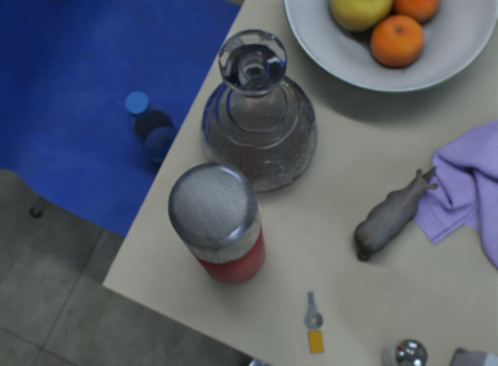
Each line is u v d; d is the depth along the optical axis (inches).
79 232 62.71
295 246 32.18
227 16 47.11
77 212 44.11
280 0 35.35
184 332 60.07
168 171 33.36
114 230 43.49
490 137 31.46
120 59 47.88
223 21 47.20
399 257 31.83
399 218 30.22
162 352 59.73
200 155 33.49
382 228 29.90
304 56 34.52
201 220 22.01
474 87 33.71
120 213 44.22
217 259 24.07
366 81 32.22
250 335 31.27
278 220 32.52
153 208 32.94
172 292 31.91
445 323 31.01
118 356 59.81
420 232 32.07
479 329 30.88
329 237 32.21
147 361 59.60
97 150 46.26
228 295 31.76
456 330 30.91
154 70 47.51
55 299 61.30
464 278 31.46
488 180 31.48
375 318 31.20
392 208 30.23
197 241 21.98
